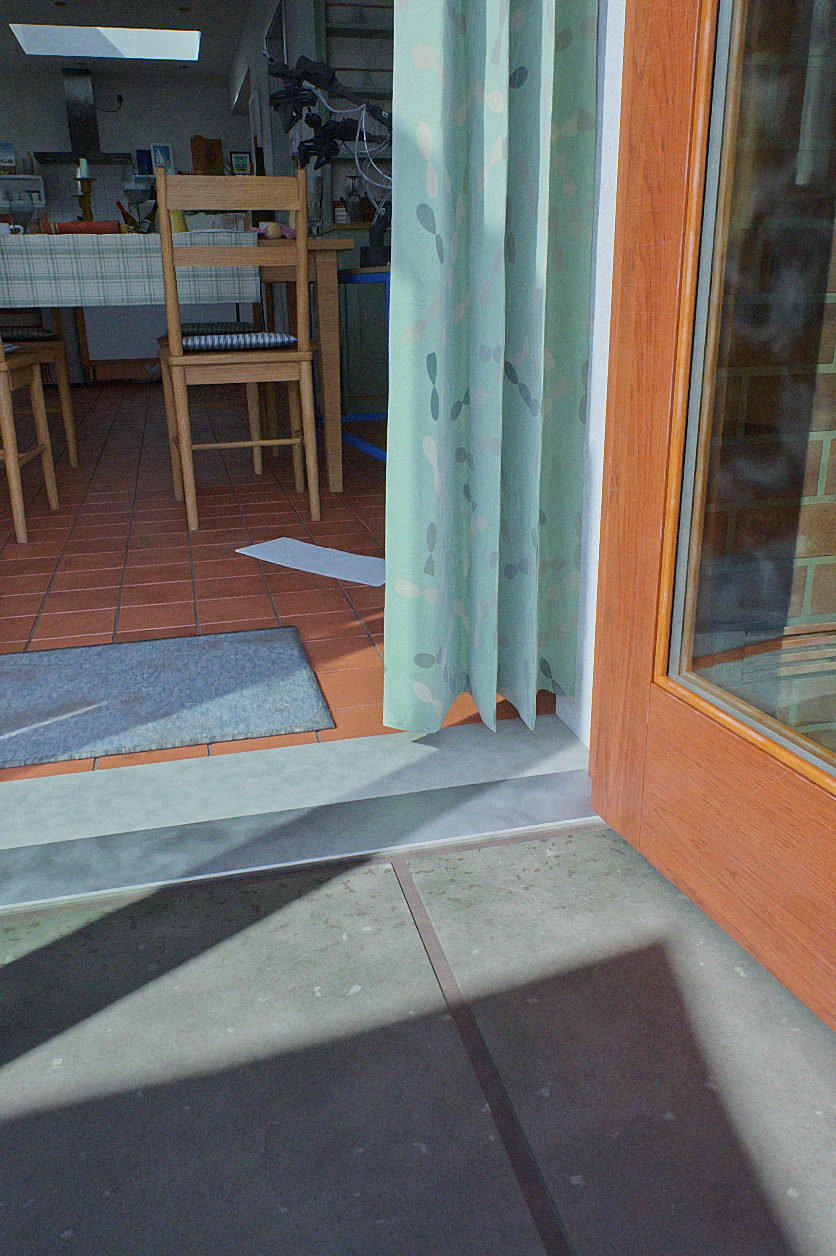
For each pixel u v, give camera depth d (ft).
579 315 3.999
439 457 3.857
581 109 3.763
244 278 8.953
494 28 3.411
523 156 3.742
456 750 4.409
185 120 28.102
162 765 4.318
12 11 20.935
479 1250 2.134
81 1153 2.392
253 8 20.192
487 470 3.960
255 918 3.271
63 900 3.374
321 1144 2.405
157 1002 2.894
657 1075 2.596
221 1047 2.718
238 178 7.526
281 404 17.649
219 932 3.203
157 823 3.850
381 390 15.455
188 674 5.295
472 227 3.882
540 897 3.356
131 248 8.610
